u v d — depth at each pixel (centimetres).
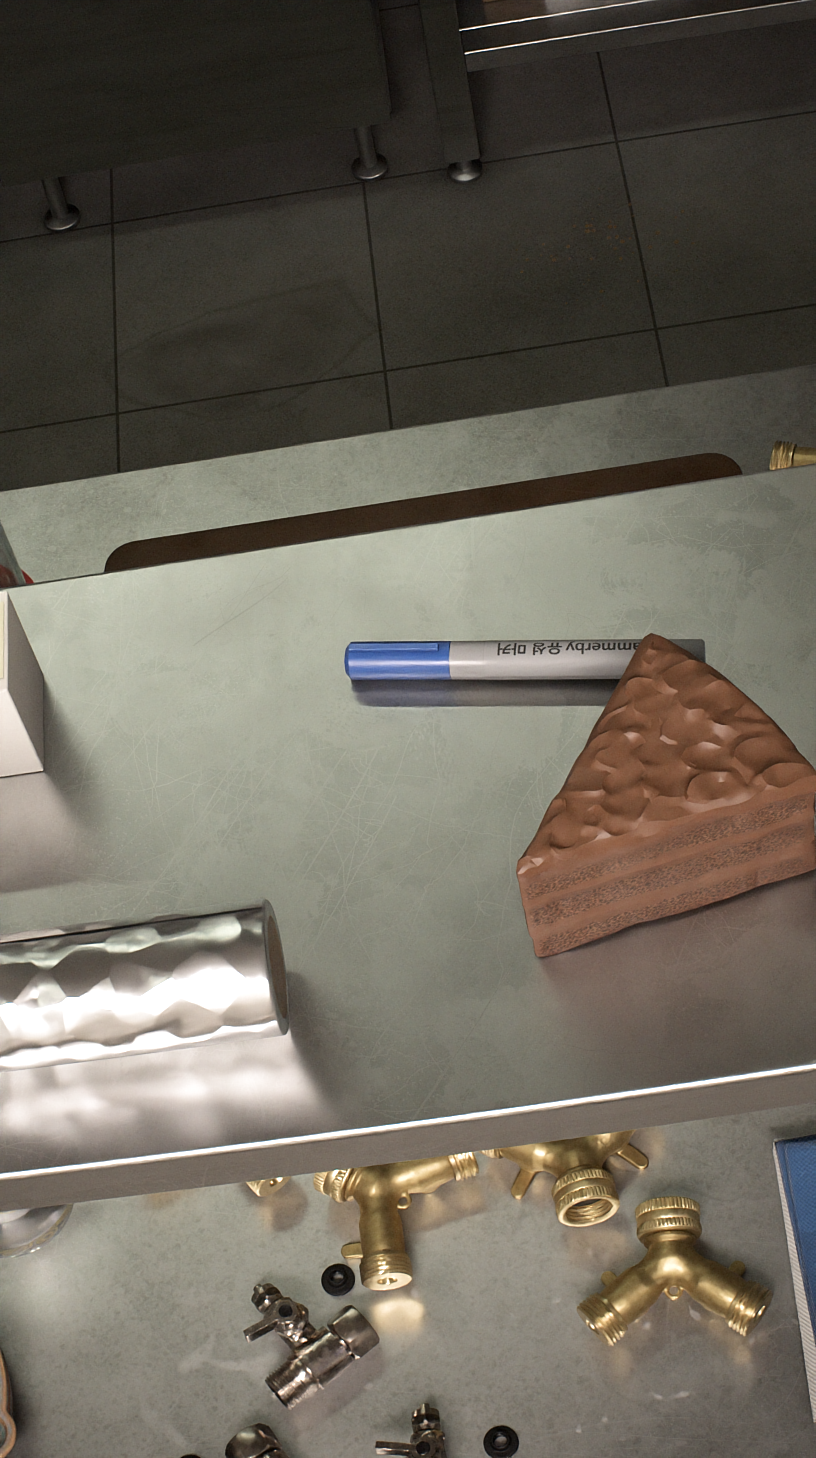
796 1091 89.1
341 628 102.2
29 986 89.3
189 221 309.5
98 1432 131.7
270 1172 91.1
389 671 99.4
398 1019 91.5
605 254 295.9
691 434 165.5
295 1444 129.8
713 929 91.7
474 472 166.4
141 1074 91.7
